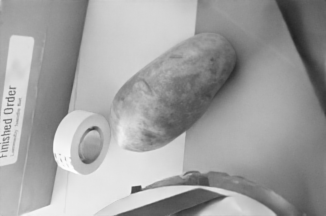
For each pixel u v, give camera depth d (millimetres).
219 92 282
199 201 109
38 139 360
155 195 121
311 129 249
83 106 365
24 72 310
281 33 250
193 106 259
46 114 355
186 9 288
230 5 267
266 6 253
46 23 307
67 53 345
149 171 331
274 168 267
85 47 352
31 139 353
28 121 335
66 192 399
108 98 346
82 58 357
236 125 278
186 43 252
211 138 291
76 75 364
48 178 396
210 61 245
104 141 345
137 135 277
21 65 304
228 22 270
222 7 271
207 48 247
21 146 340
